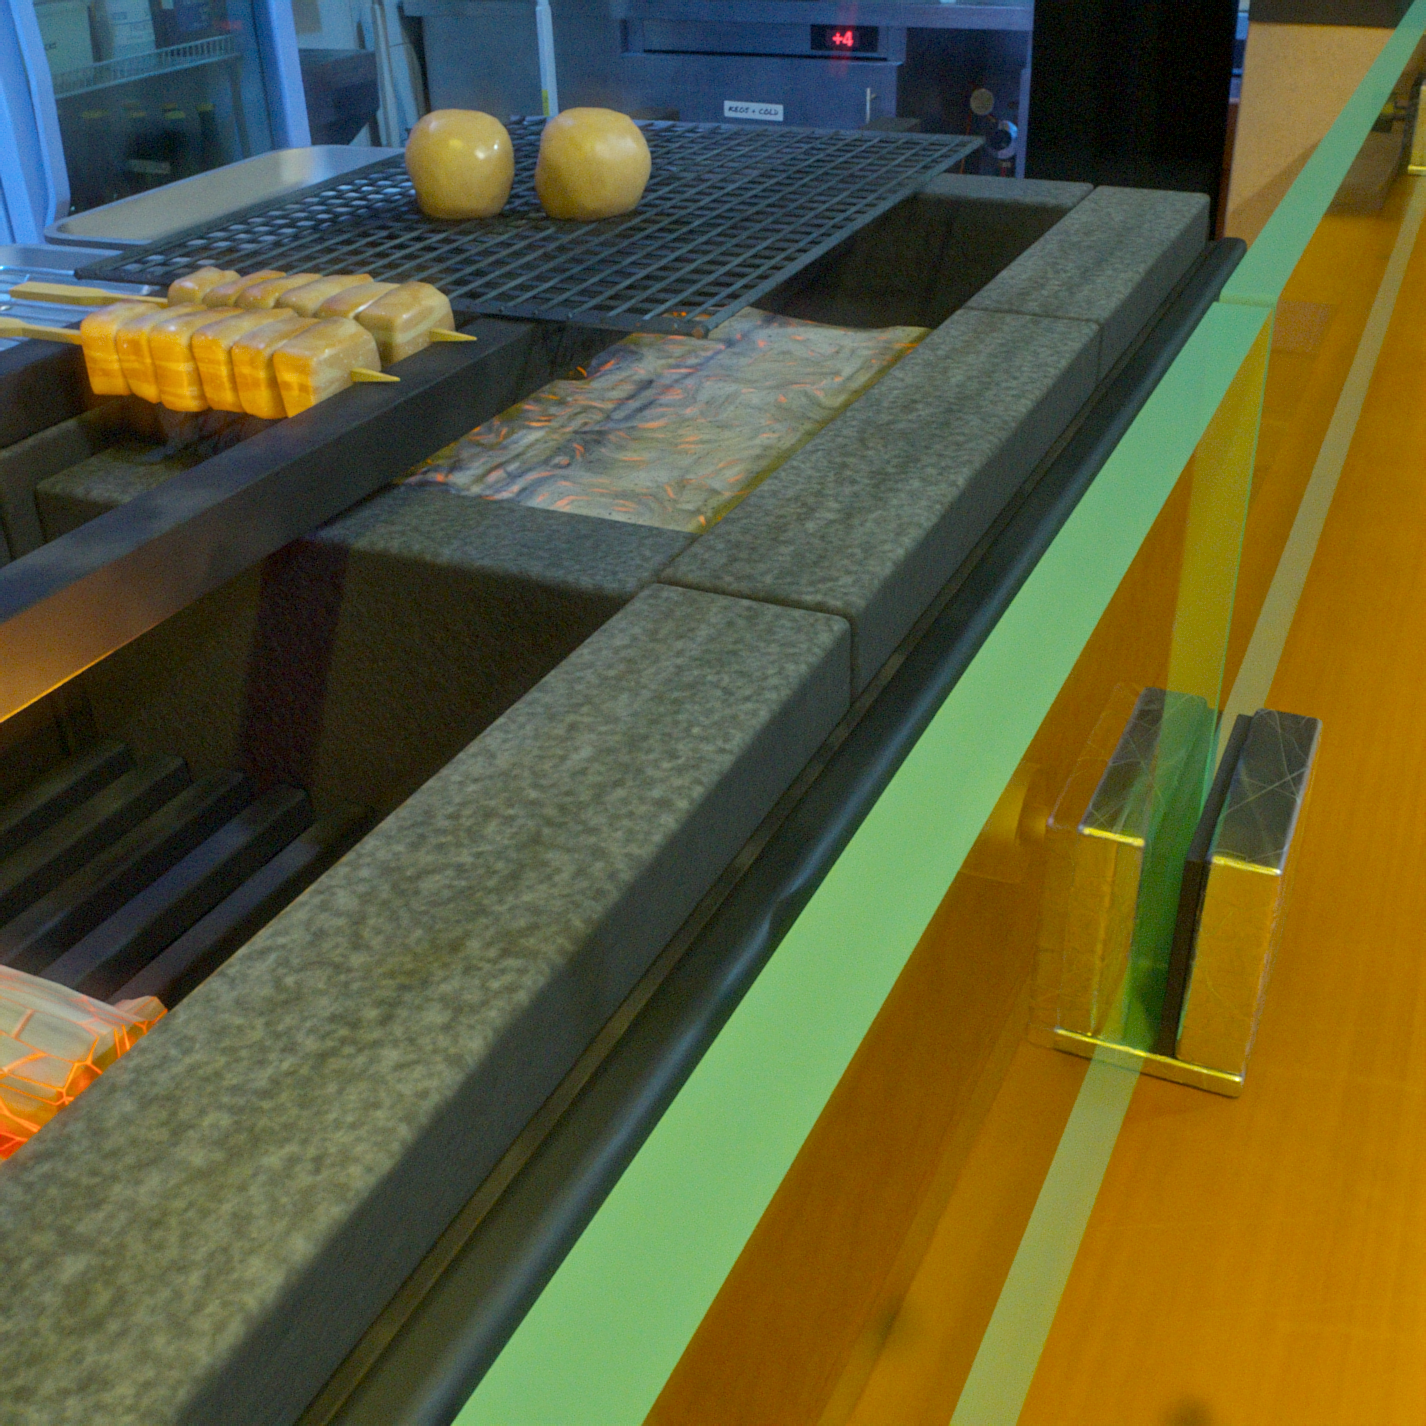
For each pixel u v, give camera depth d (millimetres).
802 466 414
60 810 469
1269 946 244
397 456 413
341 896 260
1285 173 1446
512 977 241
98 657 331
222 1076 224
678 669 322
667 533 408
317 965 244
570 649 395
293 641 437
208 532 354
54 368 458
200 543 352
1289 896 283
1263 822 247
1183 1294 227
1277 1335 220
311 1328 199
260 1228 199
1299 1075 264
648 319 448
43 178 1934
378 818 457
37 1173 208
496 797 284
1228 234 1494
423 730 431
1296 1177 245
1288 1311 223
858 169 622
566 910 254
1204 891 243
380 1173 209
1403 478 484
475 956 245
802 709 322
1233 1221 238
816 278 722
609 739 300
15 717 468
